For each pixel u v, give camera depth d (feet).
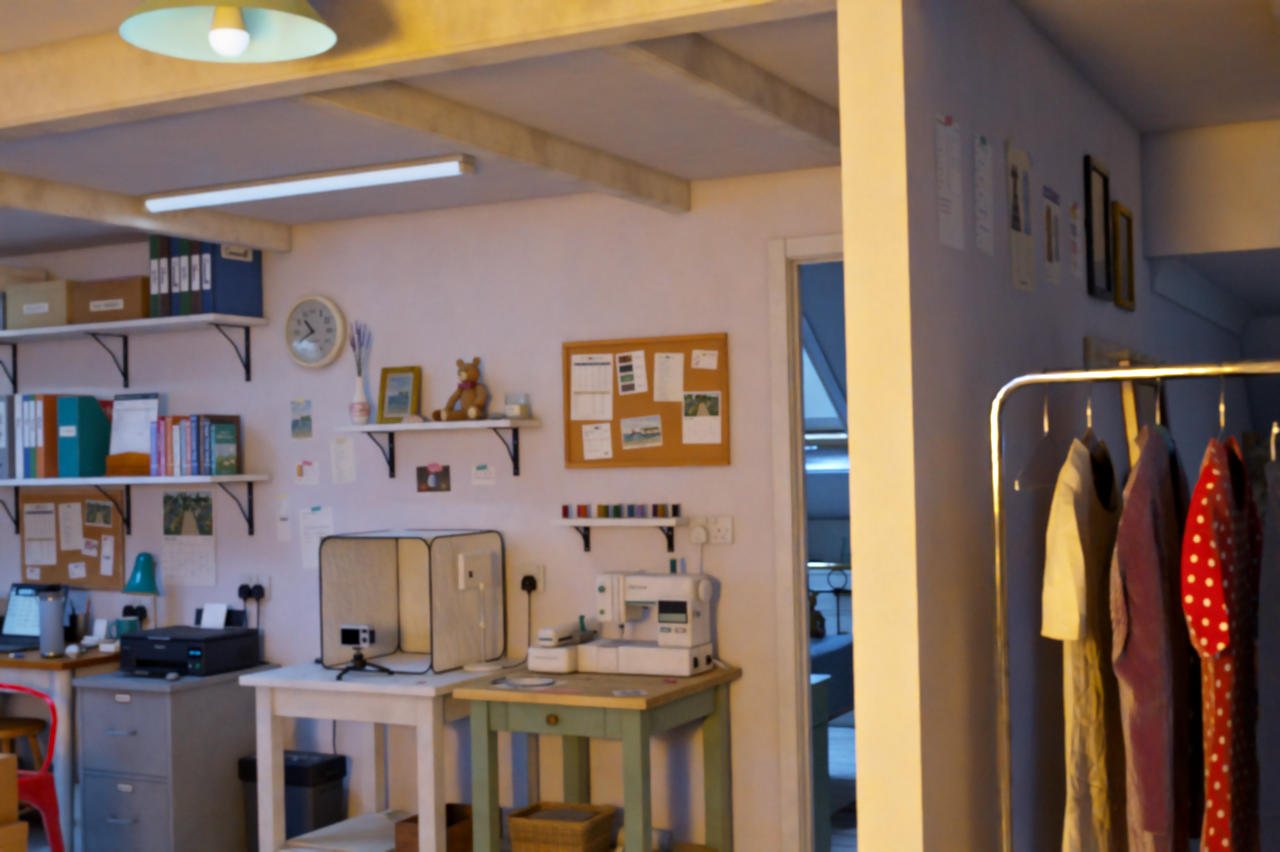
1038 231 10.360
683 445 16.219
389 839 16.196
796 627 15.687
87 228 18.406
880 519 7.800
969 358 8.719
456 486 17.509
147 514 19.575
